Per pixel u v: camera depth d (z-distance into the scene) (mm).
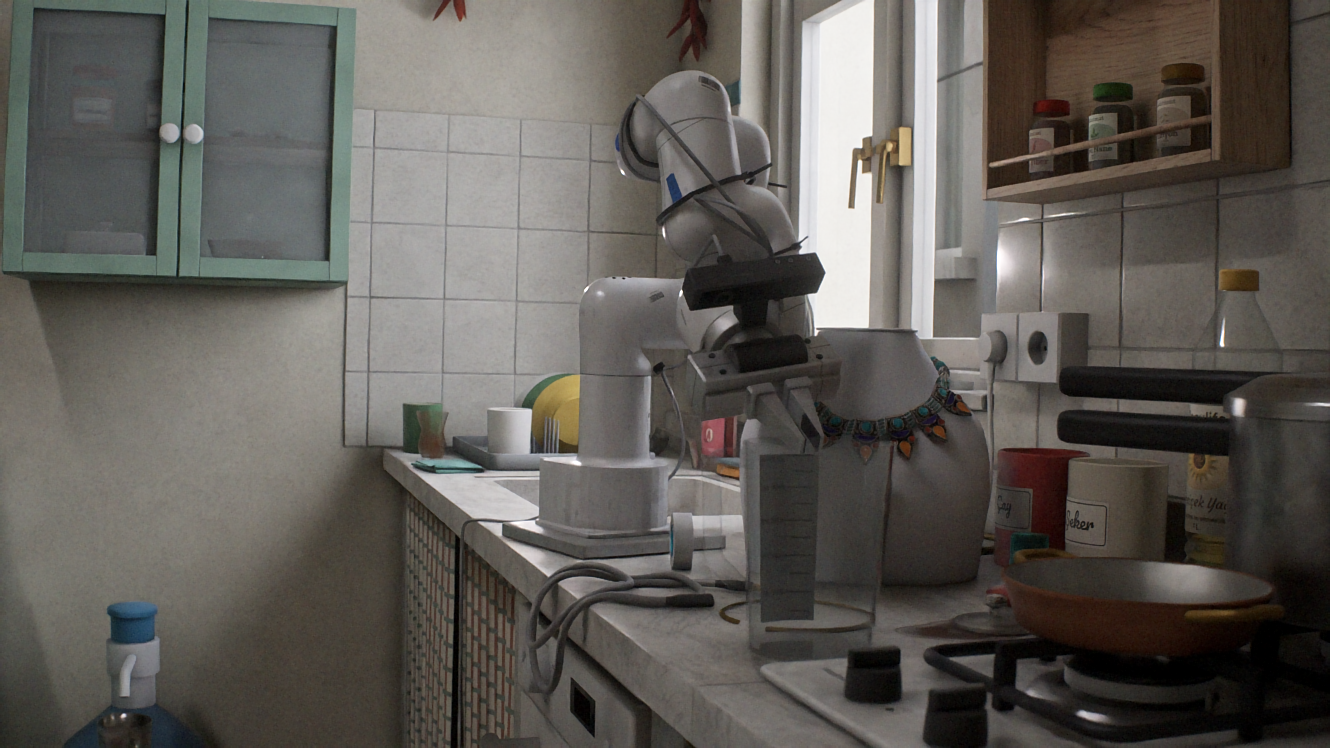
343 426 2630
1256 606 728
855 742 738
